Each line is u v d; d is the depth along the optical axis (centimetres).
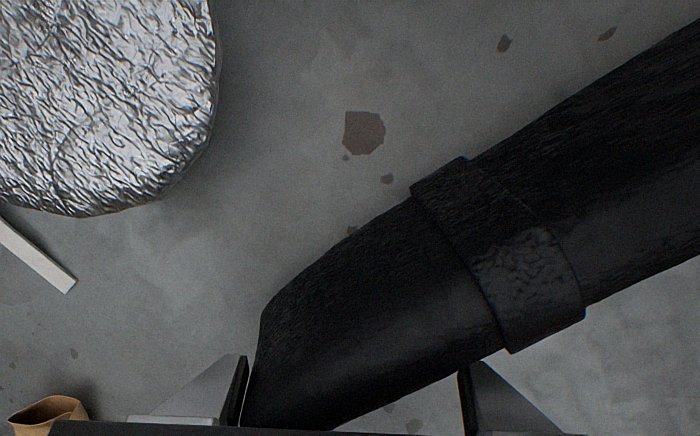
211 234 18.9
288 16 13.8
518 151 11.5
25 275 22.1
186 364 22.6
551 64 12.7
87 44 12.1
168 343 22.3
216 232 18.8
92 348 23.5
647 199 8.2
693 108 8.5
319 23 13.7
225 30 14.4
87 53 12.3
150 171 14.0
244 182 17.4
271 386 13.5
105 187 14.6
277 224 18.0
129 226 19.5
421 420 21.1
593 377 17.6
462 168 12.5
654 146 8.4
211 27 11.3
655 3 11.8
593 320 16.4
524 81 13.1
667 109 8.9
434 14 12.8
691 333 15.7
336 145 15.8
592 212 8.7
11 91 13.4
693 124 8.2
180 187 18.1
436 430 21.1
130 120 13.2
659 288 15.2
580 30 12.2
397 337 11.3
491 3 12.4
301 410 12.9
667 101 9.0
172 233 19.3
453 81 13.6
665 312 15.5
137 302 21.5
